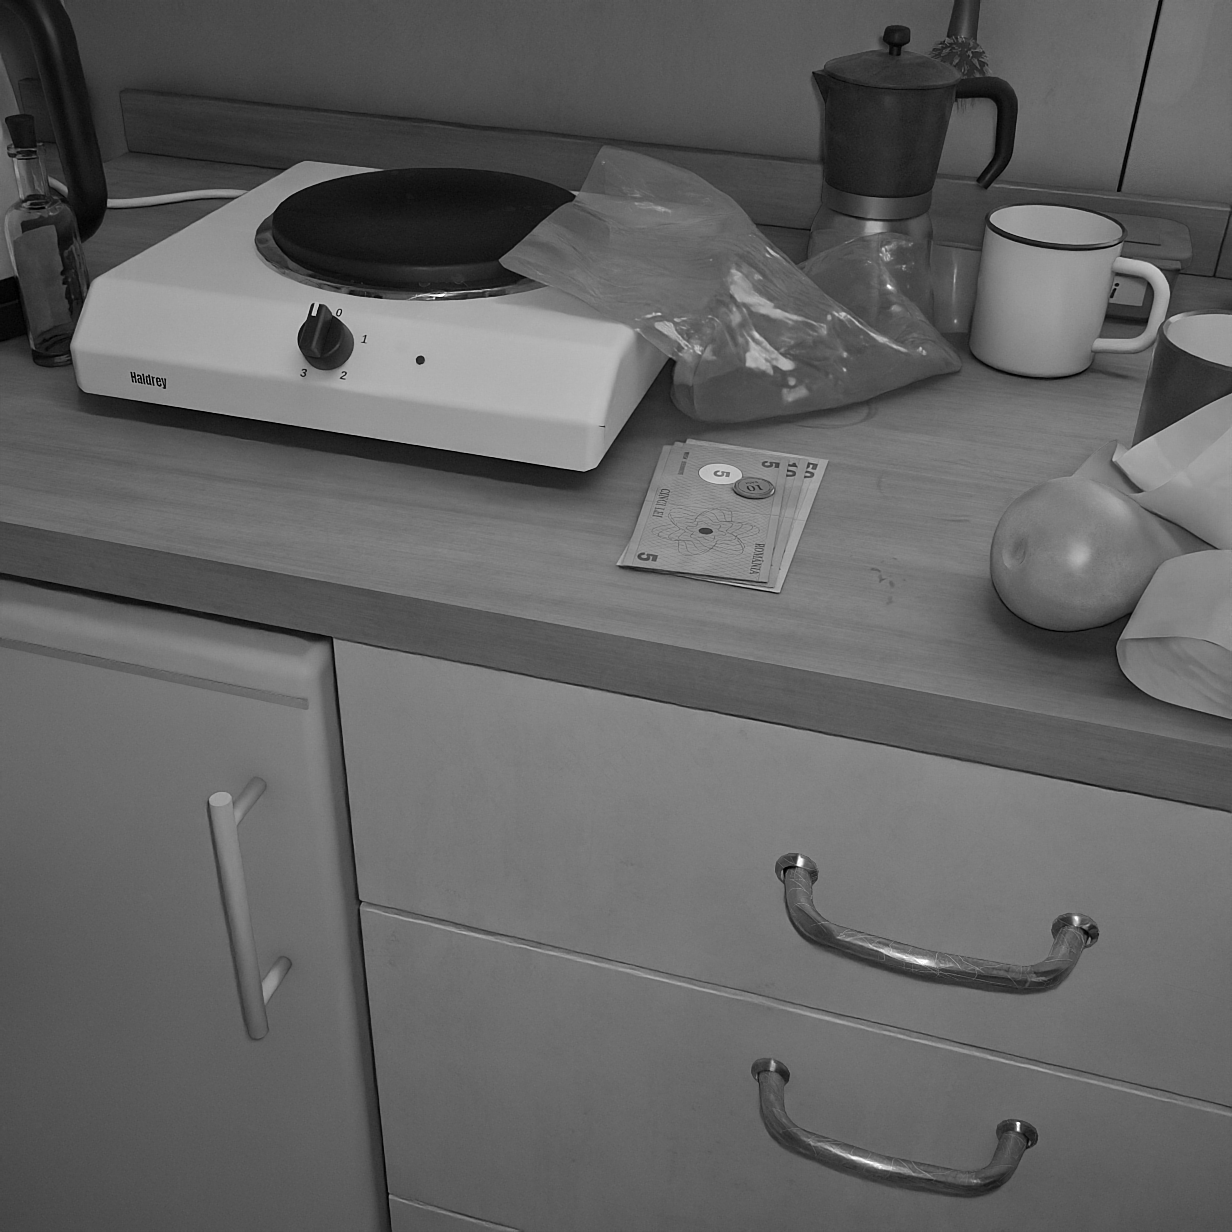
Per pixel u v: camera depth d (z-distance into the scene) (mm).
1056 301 823
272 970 849
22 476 717
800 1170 788
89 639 762
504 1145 854
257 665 739
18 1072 1014
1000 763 590
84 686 782
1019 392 837
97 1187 1069
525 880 729
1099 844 616
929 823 636
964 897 653
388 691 686
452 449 723
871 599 641
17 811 857
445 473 732
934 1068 717
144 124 1188
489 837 719
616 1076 790
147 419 776
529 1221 888
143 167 1170
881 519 703
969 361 874
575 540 678
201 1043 931
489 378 709
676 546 671
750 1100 769
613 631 614
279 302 742
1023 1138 716
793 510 705
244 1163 993
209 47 1164
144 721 783
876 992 700
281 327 737
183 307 750
